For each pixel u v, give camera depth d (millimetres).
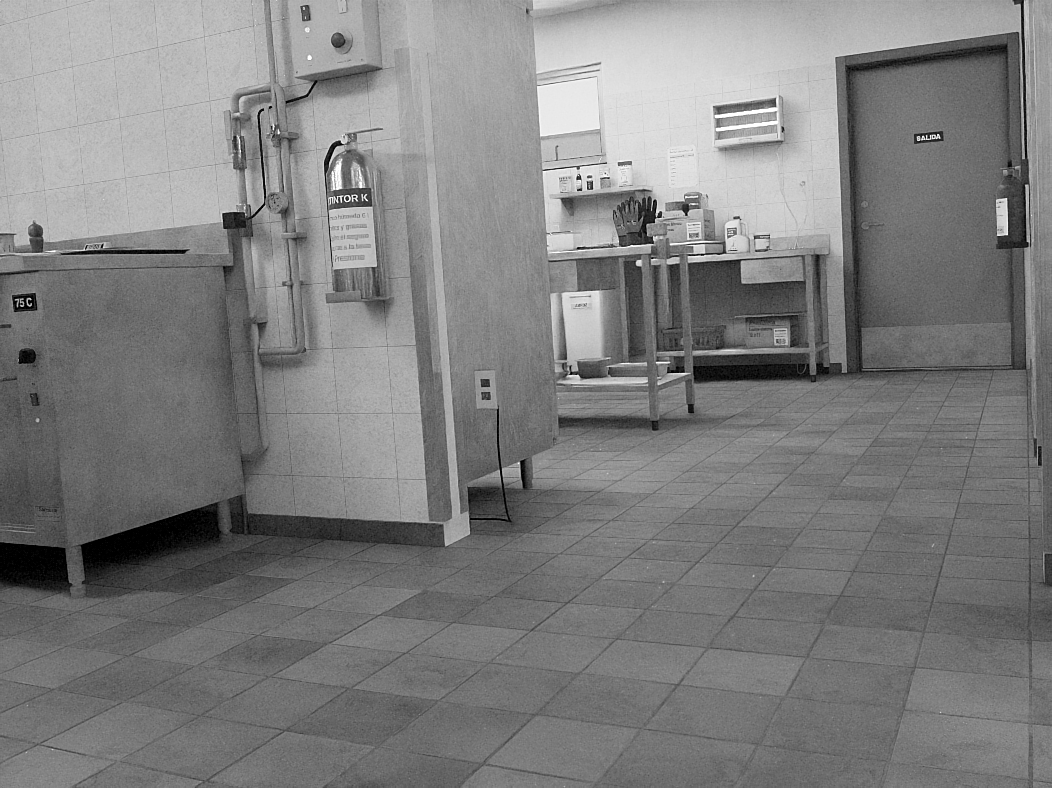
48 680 2142
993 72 6584
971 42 6505
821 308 7063
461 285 3268
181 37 3269
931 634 2084
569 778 1587
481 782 1589
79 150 3523
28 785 1664
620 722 1773
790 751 1623
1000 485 3372
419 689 1978
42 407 2658
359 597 2603
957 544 2720
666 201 7523
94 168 3502
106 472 2791
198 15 3228
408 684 2007
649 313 4986
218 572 2931
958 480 3490
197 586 2794
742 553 2777
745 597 2404
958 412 4992
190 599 2675
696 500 3456
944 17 6569
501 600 2504
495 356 3469
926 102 6781
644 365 5603
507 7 3583
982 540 2741
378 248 2917
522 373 3651
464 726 1798
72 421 2693
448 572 2780
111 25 3393
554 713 1828
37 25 3543
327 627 2382
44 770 1717
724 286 7411
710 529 3058
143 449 2911
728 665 1997
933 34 6610
